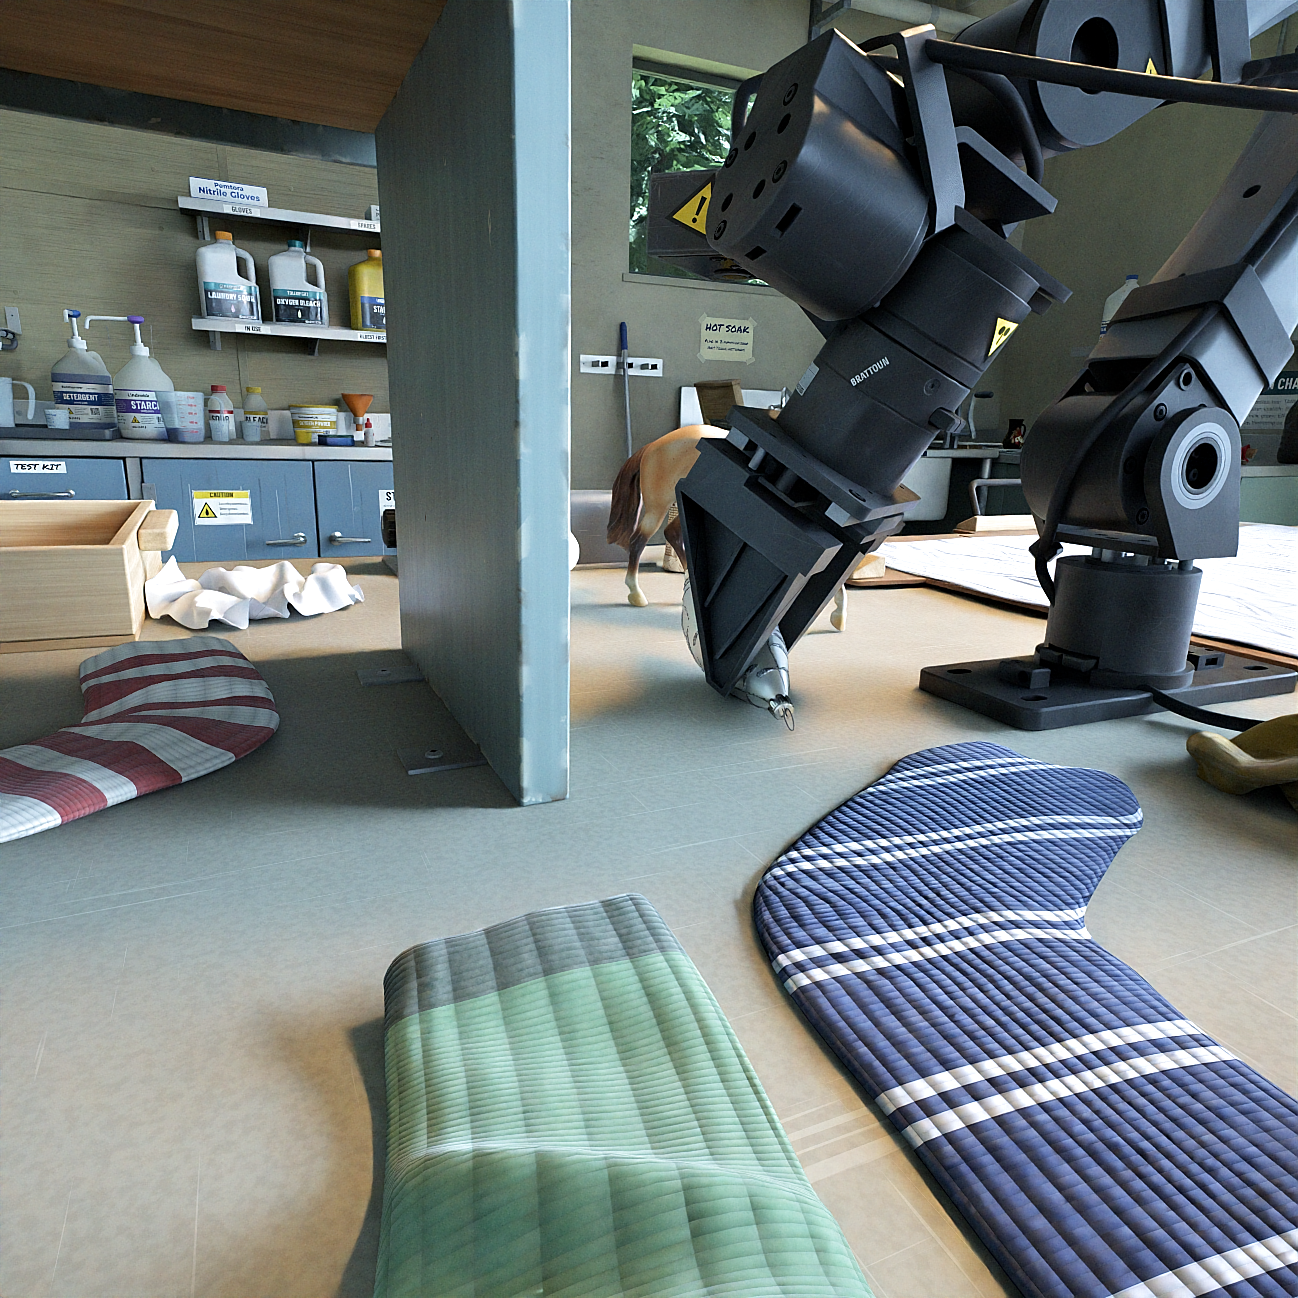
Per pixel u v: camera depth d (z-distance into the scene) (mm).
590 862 269
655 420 3818
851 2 3553
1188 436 388
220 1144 165
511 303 267
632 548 627
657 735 379
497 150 266
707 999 197
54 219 2816
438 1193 138
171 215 2935
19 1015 198
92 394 2739
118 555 485
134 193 2882
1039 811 304
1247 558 897
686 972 203
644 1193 135
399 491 467
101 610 488
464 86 292
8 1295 138
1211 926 246
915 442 370
